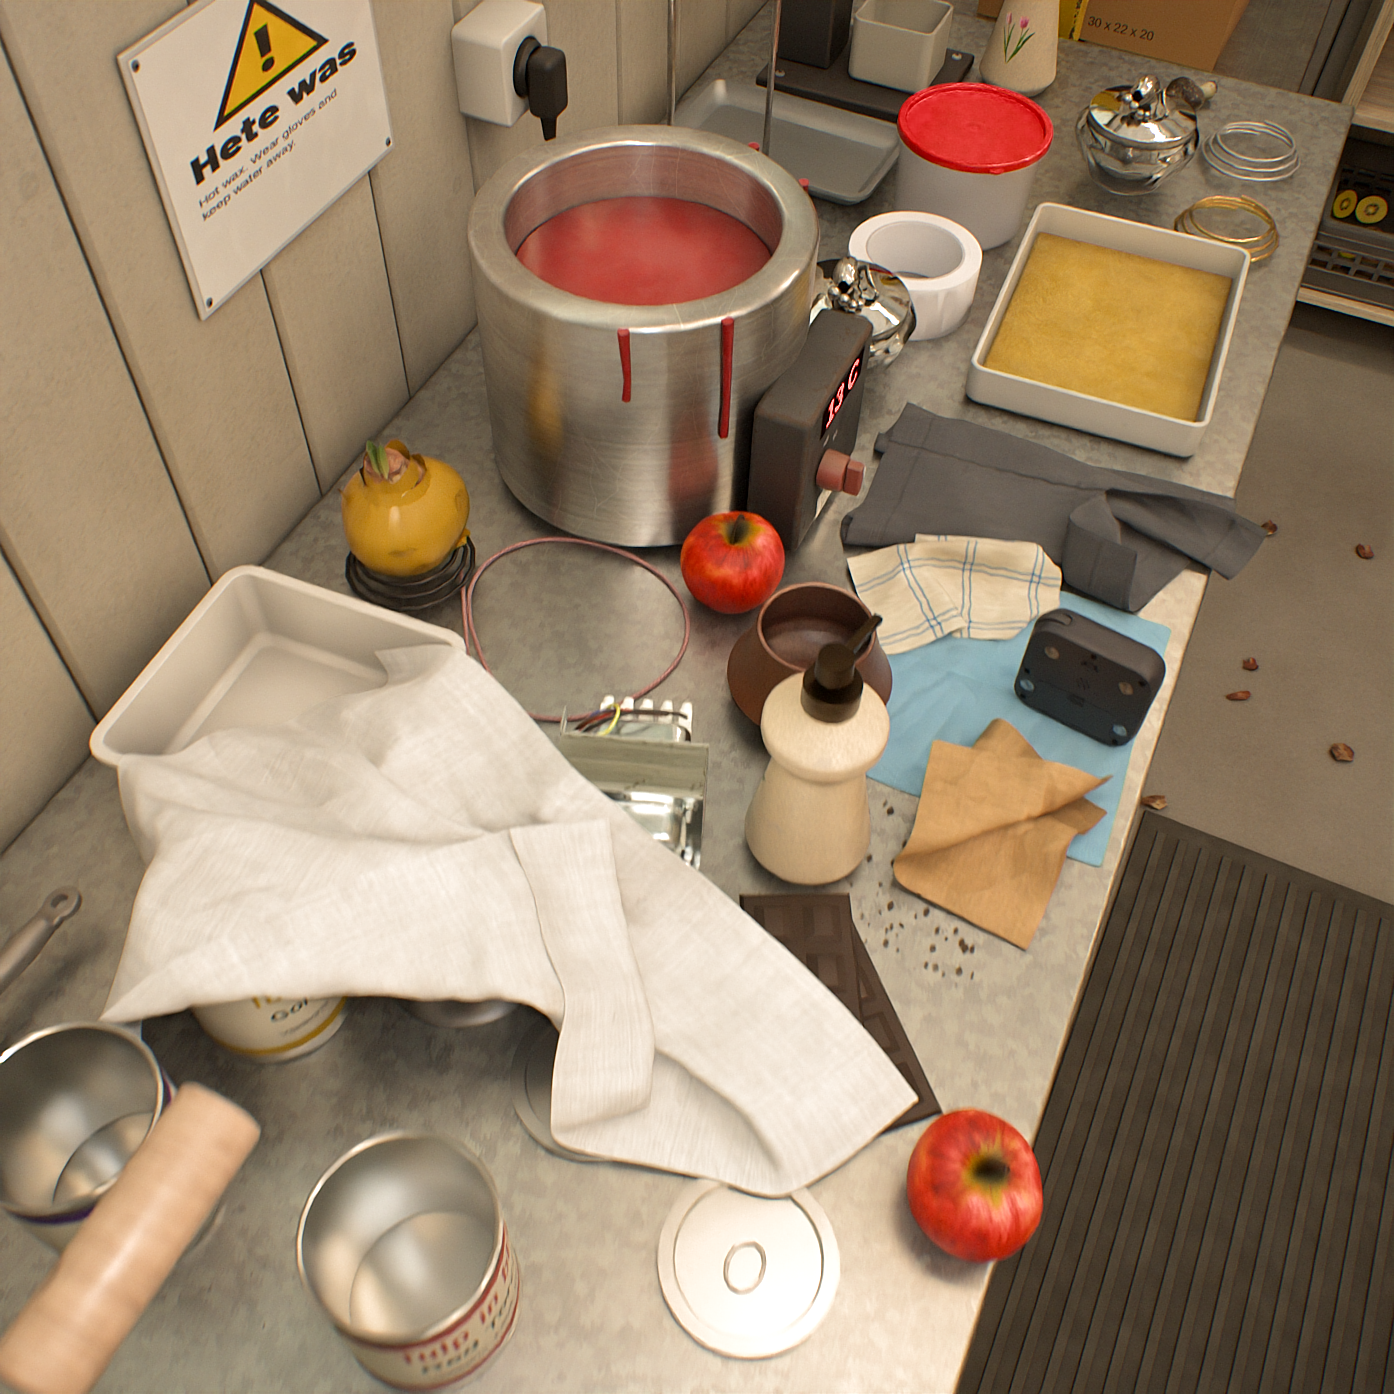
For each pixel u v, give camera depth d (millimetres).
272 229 821
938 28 1264
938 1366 638
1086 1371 1454
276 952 634
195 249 766
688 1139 696
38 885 782
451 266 1038
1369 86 2231
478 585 929
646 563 940
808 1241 668
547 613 915
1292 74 1642
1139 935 1773
